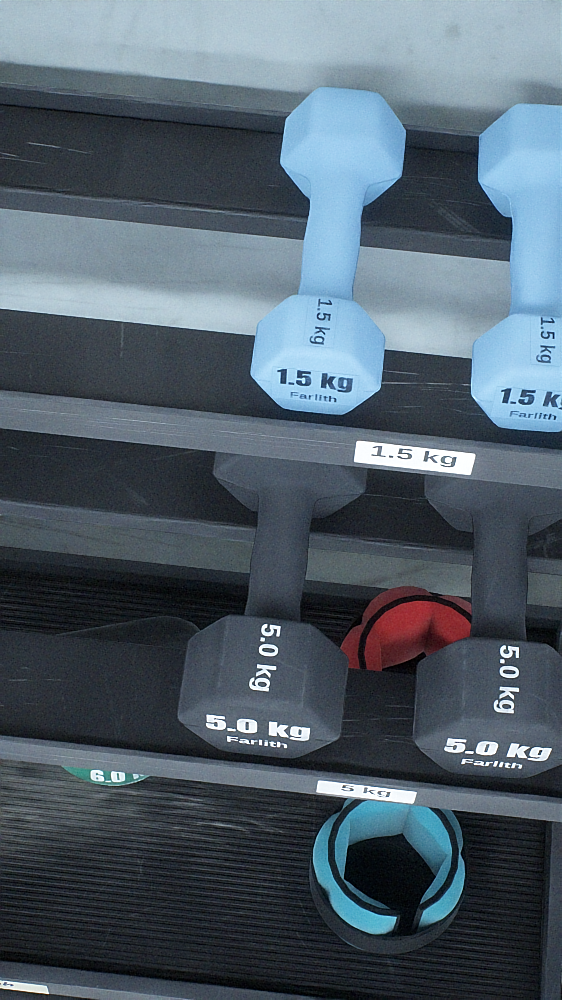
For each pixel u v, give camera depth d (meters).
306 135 0.954
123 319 1.307
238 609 1.493
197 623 1.486
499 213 0.997
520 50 1.021
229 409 0.935
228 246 1.215
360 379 0.900
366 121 0.953
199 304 1.279
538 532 1.199
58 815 1.408
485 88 1.052
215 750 1.123
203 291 1.265
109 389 0.938
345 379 0.901
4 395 0.921
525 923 1.378
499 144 0.963
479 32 1.012
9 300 1.301
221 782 1.133
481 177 0.970
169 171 1.004
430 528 1.198
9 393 0.922
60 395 0.936
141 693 1.139
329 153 0.953
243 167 1.007
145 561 1.656
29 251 1.245
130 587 1.500
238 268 1.236
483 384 0.902
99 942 1.363
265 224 1.001
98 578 1.503
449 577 1.617
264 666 1.057
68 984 1.332
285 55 1.045
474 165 1.012
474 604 1.122
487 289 1.226
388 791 1.113
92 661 1.148
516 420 0.923
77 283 1.273
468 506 1.152
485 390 0.902
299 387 0.913
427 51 1.030
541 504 1.146
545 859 1.404
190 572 1.489
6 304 1.306
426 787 1.103
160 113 1.019
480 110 1.069
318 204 0.951
